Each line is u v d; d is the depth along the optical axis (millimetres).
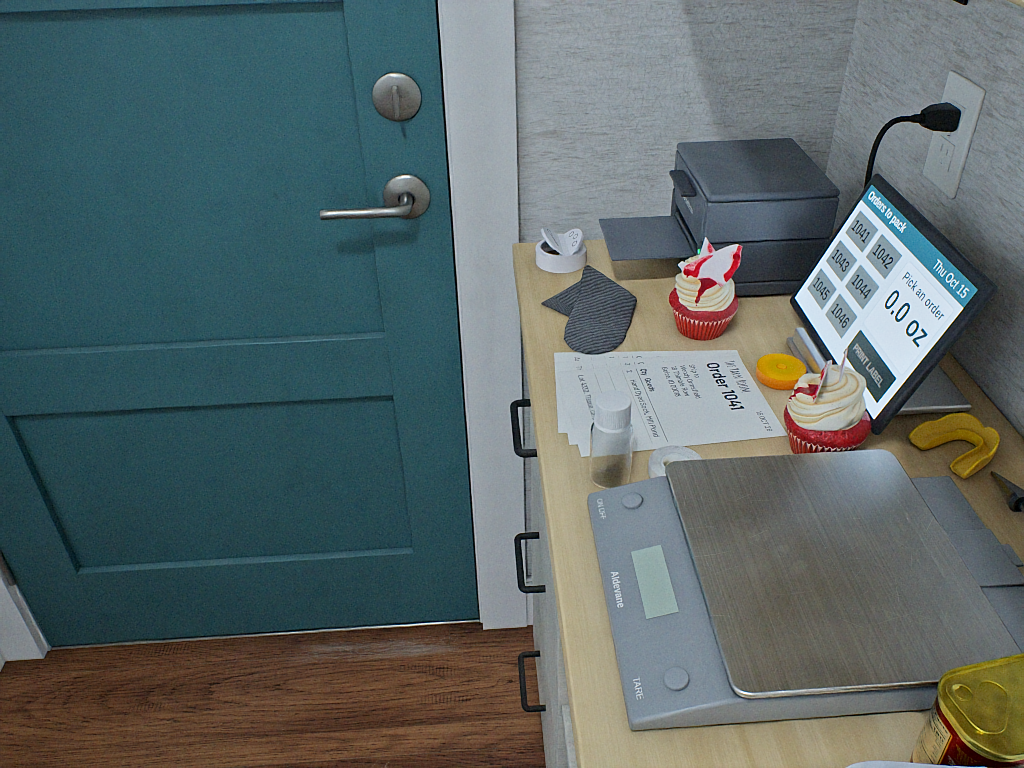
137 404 1408
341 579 1676
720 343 962
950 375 905
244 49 1119
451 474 1539
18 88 1128
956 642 583
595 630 648
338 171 1221
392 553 1647
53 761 1542
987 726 489
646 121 1192
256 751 1551
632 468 795
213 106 1158
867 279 860
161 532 1595
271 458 1512
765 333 978
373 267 1311
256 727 1590
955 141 905
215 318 1344
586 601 670
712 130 1205
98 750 1558
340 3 1095
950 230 933
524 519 1588
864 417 775
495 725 1584
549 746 1280
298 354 1374
